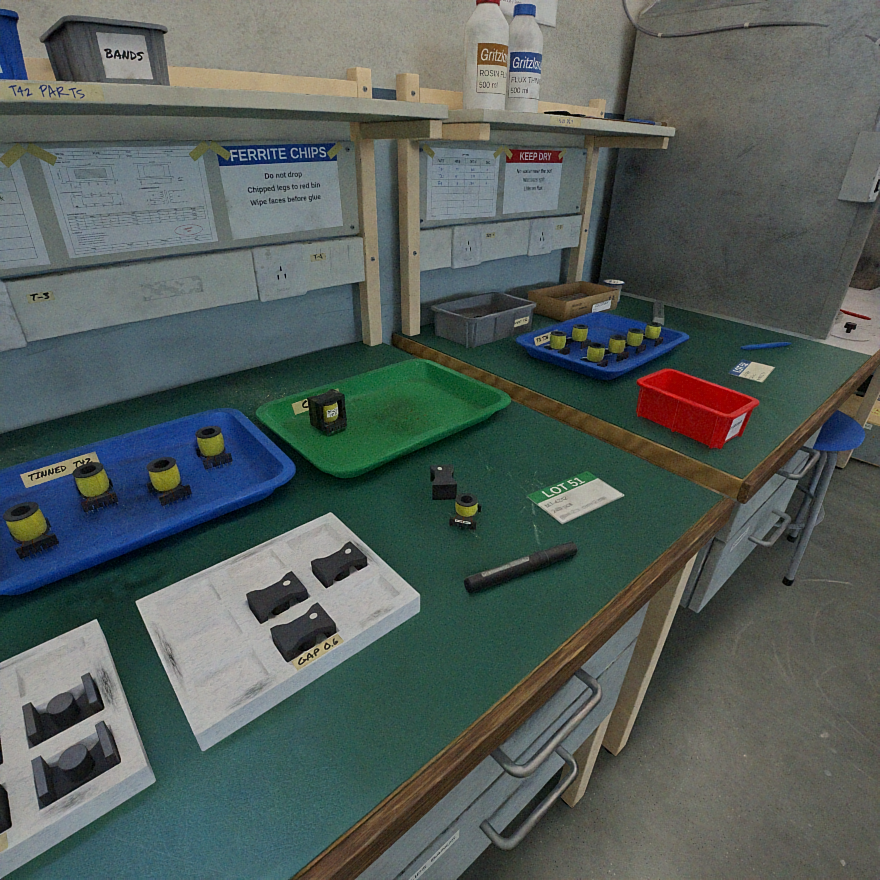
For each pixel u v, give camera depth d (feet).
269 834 0.955
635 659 2.961
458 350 3.305
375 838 0.962
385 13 2.739
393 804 1.011
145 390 2.696
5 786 0.959
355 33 2.680
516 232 3.839
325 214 2.830
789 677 3.955
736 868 2.850
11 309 2.024
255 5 2.330
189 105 1.666
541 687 1.250
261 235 2.644
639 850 2.942
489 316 3.292
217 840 0.942
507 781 1.649
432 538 1.715
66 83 1.438
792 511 5.842
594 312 3.781
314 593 1.411
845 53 3.038
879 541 5.382
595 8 3.712
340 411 2.322
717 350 3.390
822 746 3.469
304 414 2.460
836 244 3.411
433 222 3.342
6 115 1.925
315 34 2.553
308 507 1.852
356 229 2.995
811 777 3.288
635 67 4.013
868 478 6.460
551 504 1.883
